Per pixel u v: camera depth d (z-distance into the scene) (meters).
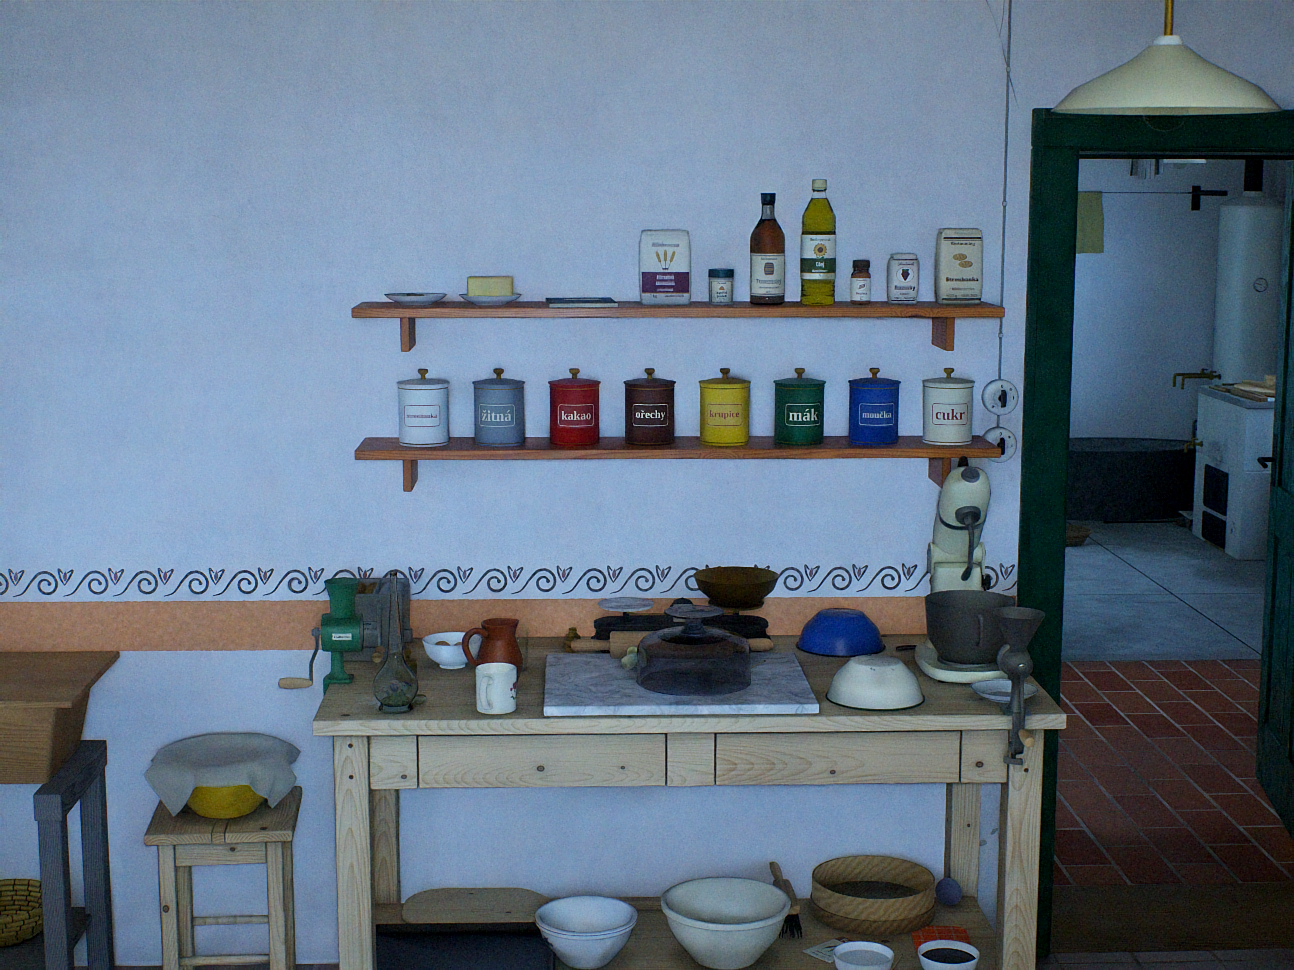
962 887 4.488
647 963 4.098
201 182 4.278
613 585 4.454
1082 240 10.665
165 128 4.256
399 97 4.265
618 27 4.260
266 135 4.267
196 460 4.373
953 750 3.866
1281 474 5.745
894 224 4.350
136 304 4.314
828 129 4.312
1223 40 4.314
